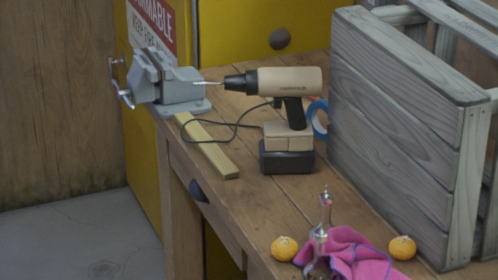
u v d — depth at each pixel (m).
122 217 3.387
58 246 3.229
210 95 2.275
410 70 1.597
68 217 3.387
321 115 2.181
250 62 2.446
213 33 2.451
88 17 3.194
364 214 1.814
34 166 3.378
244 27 2.479
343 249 1.655
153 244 3.239
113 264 3.137
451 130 1.511
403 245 1.663
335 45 1.852
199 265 2.570
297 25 2.541
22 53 3.161
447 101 1.505
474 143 1.526
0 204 3.395
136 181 3.349
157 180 3.042
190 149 2.039
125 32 3.064
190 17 2.418
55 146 3.374
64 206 3.452
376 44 1.693
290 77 1.844
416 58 1.624
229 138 2.083
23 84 3.214
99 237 3.276
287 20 2.521
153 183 3.104
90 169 3.476
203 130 2.076
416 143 1.625
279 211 1.823
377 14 1.838
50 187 3.444
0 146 3.288
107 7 3.204
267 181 1.921
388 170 1.743
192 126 2.093
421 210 1.673
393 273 1.614
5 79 3.180
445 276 1.640
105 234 3.292
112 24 3.241
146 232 3.303
